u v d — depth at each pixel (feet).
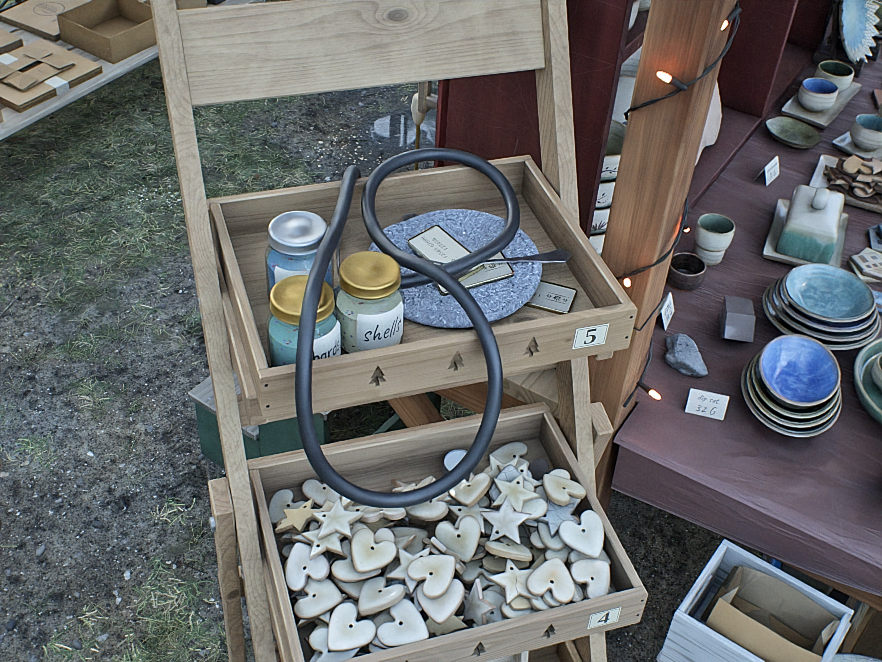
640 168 3.730
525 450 4.170
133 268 9.390
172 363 8.530
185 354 8.615
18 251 9.435
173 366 8.505
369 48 3.506
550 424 4.106
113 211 9.997
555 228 3.738
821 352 4.644
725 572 4.522
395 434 4.093
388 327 3.204
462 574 3.671
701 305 5.182
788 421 4.416
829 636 4.090
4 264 9.338
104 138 10.914
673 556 7.375
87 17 10.935
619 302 3.347
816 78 6.615
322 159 10.841
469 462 3.161
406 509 3.729
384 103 11.735
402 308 3.220
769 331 5.065
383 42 3.515
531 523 3.769
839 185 5.961
